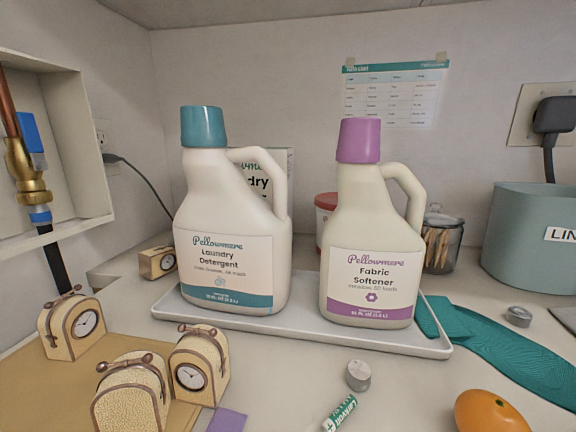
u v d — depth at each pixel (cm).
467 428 20.0
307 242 61.6
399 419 23.3
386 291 31.1
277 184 32.5
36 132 33.7
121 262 51.7
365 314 32.4
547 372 27.7
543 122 47.8
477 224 58.9
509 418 18.9
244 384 26.4
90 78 47.4
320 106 58.1
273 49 56.5
